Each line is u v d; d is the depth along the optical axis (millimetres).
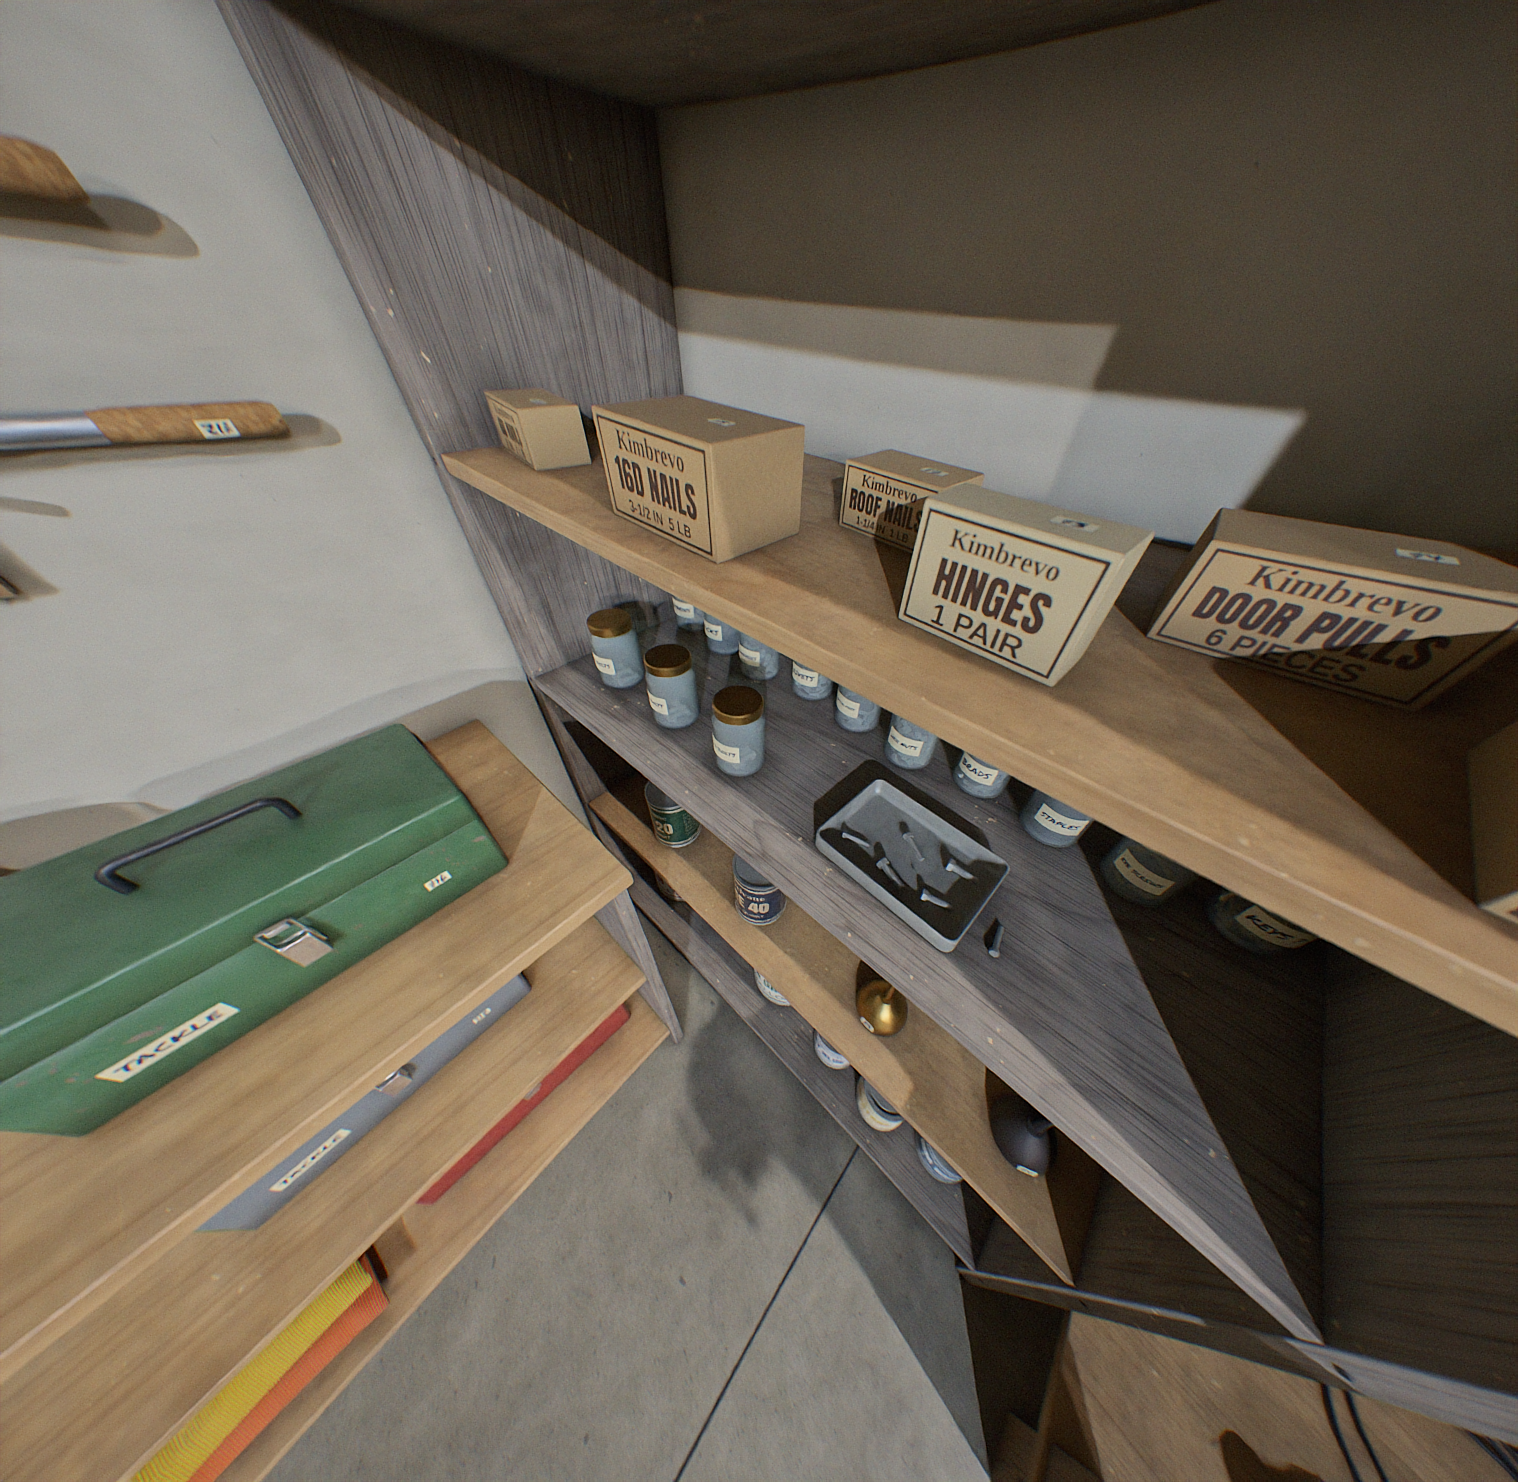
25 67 391
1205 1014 489
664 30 401
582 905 604
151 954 409
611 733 745
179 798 625
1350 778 256
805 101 508
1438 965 194
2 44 384
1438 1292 314
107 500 487
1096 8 344
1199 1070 455
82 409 458
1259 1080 452
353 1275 770
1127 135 388
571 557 786
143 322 459
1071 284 442
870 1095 934
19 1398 567
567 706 792
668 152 625
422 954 556
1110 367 451
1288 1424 754
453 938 570
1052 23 363
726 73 474
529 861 646
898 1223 987
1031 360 484
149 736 580
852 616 361
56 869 459
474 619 769
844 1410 836
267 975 481
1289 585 296
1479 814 235
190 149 441
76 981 394
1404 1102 387
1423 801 246
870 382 594
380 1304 801
